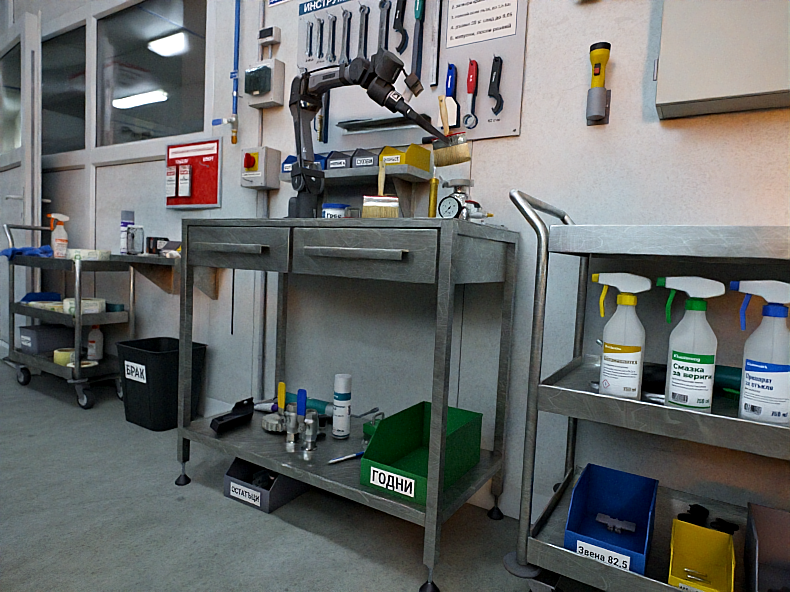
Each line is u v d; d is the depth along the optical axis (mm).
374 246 1225
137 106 3265
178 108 5480
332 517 1512
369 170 1624
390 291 1796
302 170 1466
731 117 1242
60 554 1268
